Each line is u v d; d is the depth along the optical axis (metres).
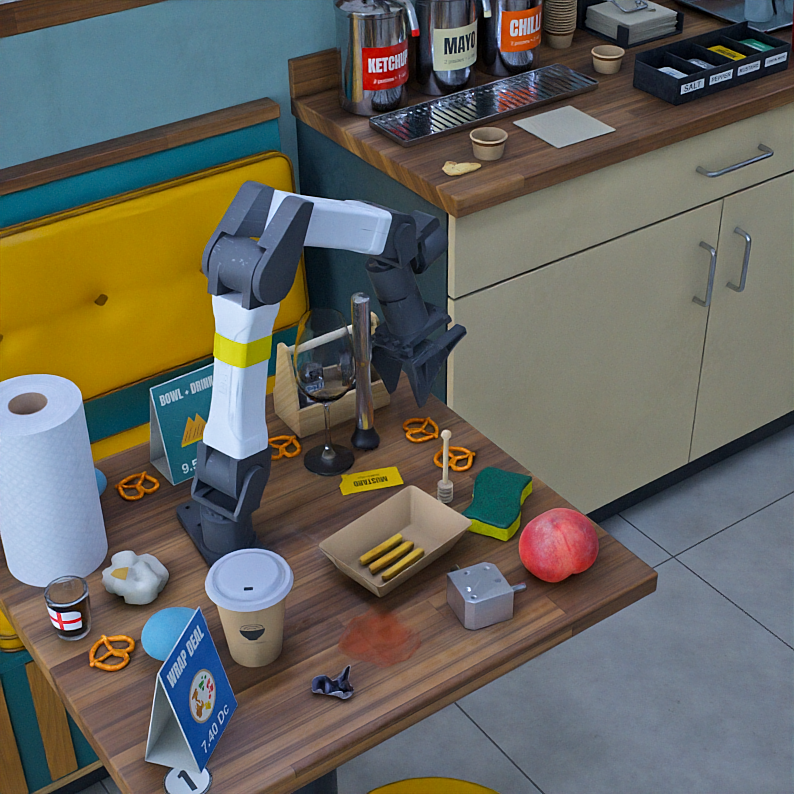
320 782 1.960
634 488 2.844
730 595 2.736
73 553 1.674
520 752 2.415
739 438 3.092
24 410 1.637
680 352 2.716
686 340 2.709
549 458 2.624
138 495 1.825
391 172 2.272
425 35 2.411
